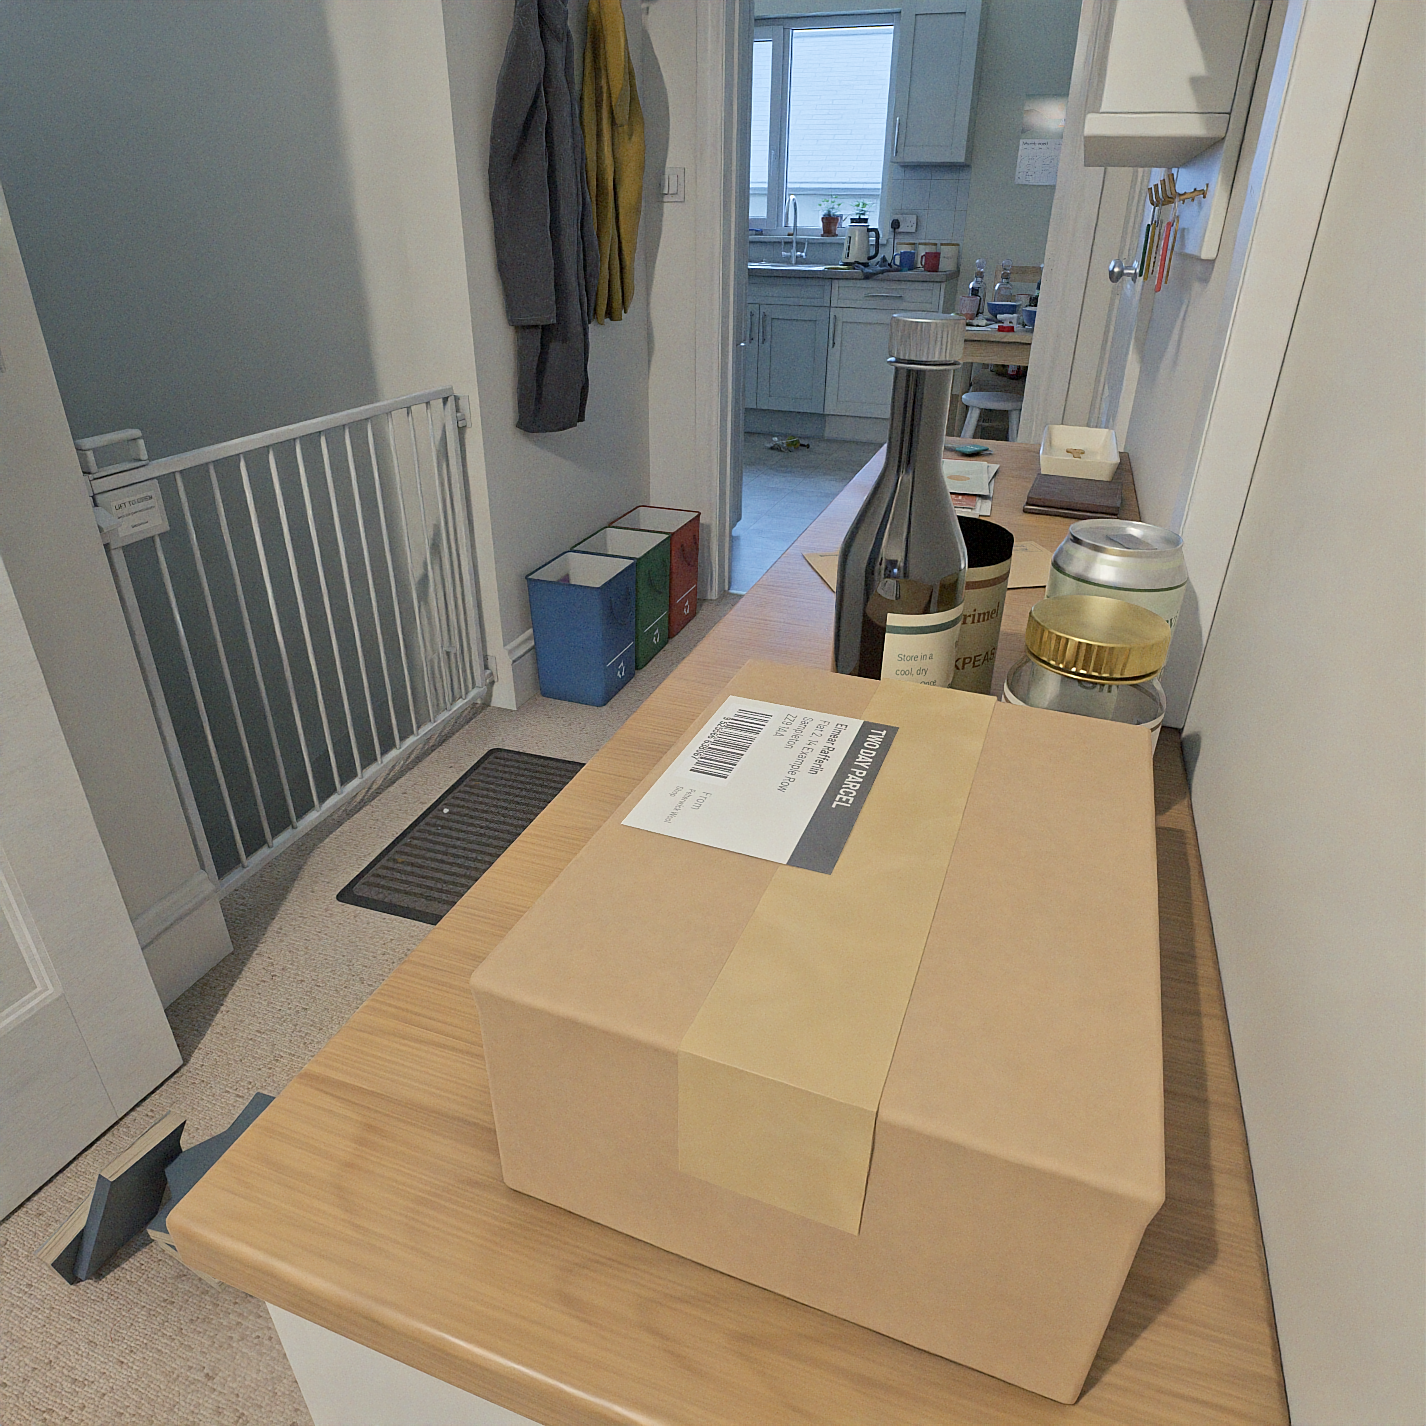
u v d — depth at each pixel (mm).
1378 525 286
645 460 2952
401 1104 307
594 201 2263
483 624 2314
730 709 373
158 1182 1125
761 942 254
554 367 2201
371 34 1869
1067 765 339
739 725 362
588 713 2389
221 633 2789
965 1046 223
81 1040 1207
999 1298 220
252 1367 1013
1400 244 306
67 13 2071
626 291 2540
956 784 326
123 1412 968
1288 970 297
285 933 1643
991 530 530
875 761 339
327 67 1929
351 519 2433
